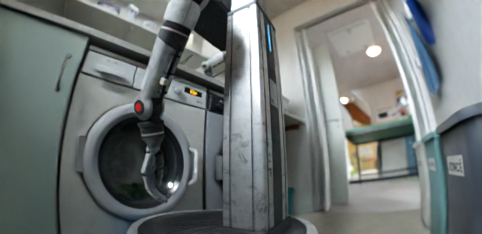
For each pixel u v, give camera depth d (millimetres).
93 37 540
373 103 4147
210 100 973
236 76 482
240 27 526
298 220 508
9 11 256
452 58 520
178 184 697
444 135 376
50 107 401
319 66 2295
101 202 458
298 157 1762
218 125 982
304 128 1789
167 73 398
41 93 378
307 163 1684
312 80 1889
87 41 522
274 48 593
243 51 492
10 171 256
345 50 2981
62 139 474
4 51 262
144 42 1222
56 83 406
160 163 474
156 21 1446
